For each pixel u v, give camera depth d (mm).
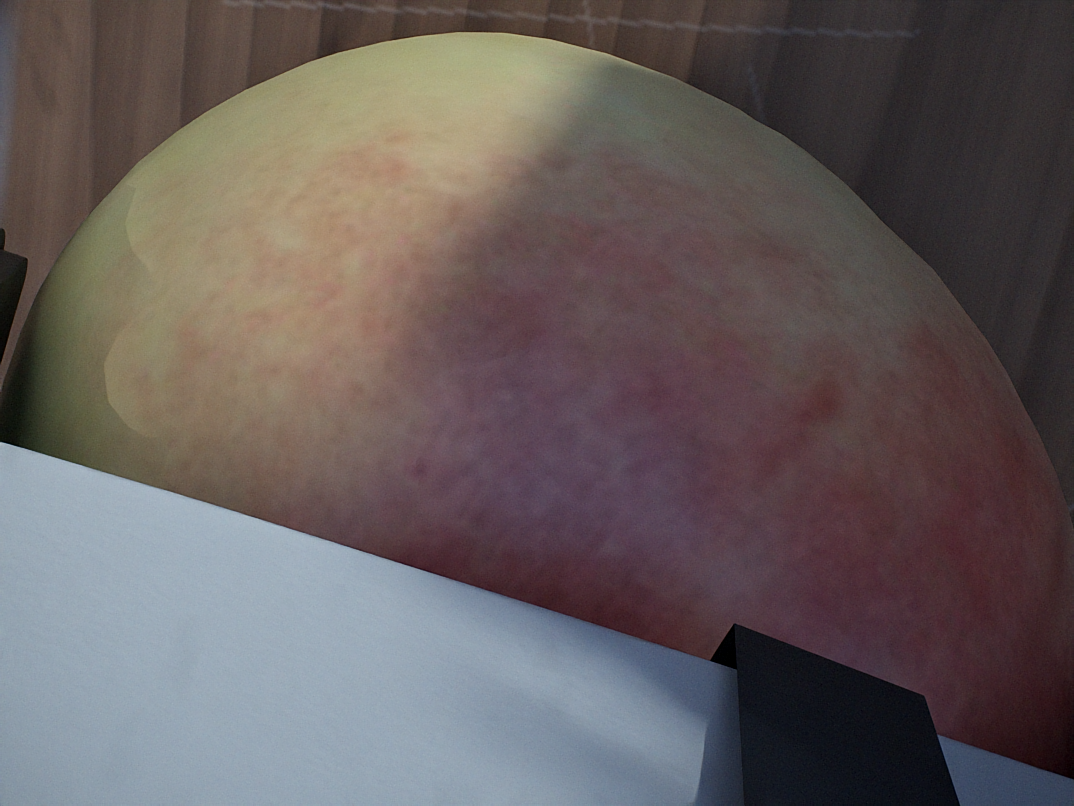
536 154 129
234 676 65
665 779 68
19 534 69
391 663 69
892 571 122
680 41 177
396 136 130
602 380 119
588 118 133
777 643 81
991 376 138
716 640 118
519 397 119
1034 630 131
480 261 123
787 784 66
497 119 131
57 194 188
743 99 178
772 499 119
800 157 143
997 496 130
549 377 119
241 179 131
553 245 124
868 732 74
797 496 120
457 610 75
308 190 128
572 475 118
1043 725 132
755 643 80
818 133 178
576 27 177
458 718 67
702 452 119
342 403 120
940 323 135
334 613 71
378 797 60
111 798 56
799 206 134
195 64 182
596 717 70
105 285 133
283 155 132
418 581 76
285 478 120
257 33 181
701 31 176
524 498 117
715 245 127
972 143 177
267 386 122
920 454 126
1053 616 134
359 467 119
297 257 125
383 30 179
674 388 120
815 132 178
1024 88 175
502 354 120
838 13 175
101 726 59
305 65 147
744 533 119
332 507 119
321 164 129
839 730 73
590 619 118
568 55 143
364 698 66
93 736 59
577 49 146
